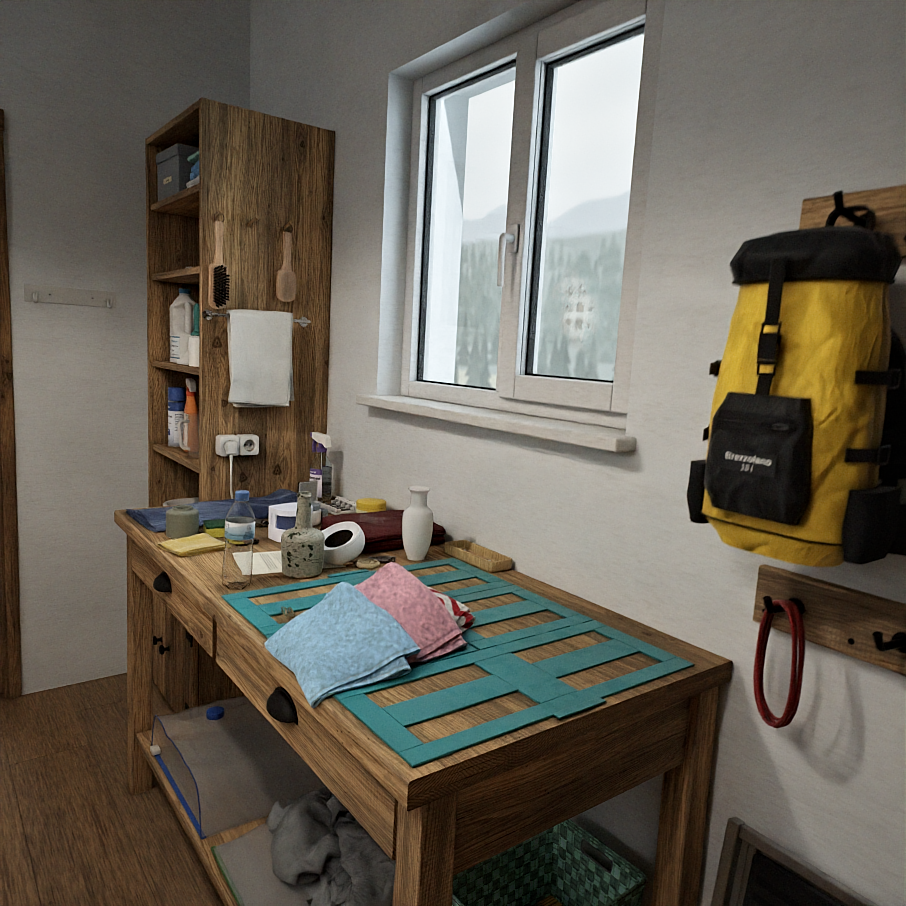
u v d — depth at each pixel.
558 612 1.475
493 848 1.033
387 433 2.225
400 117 2.178
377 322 2.245
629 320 1.538
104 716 2.665
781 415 0.947
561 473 1.630
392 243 2.223
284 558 1.610
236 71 2.930
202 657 2.395
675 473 1.386
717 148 1.289
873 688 1.116
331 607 1.247
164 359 2.776
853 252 0.899
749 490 0.980
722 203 1.285
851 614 1.111
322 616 1.239
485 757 0.957
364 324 2.310
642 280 1.430
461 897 1.461
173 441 2.740
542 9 1.695
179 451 2.646
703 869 1.375
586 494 1.572
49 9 2.534
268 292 2.349
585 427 1.600
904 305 1.059
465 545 1.904
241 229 2.269
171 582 1.790
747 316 1.019
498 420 1.707
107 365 2.800
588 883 1.532
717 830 1.347
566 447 1.614
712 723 1.307
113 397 2.829
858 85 1.099
